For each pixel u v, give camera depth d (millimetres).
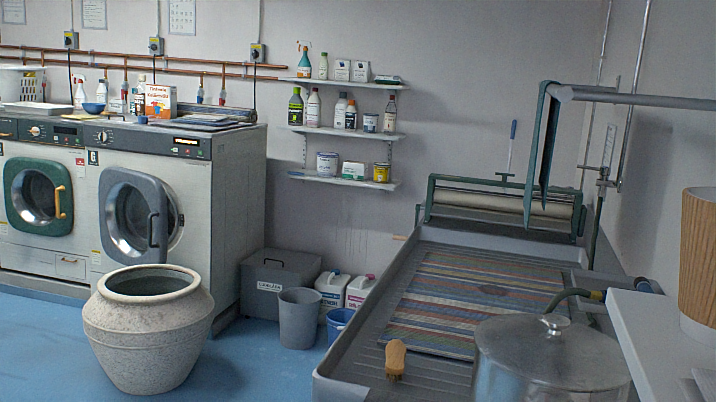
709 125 1197
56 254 3583
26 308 3548
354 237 4041
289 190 4101
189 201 3185
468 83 3628
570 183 3586
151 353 2575
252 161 3588
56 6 4303
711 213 415
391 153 3841
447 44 3614
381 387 1490
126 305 2574
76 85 4395
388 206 3929
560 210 2670
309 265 3564
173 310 2616
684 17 1500
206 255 3226
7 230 3648
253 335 3408
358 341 1729
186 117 3377
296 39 3866
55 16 4322
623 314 488
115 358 2583
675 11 1602
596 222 2080
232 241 3460
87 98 3967
